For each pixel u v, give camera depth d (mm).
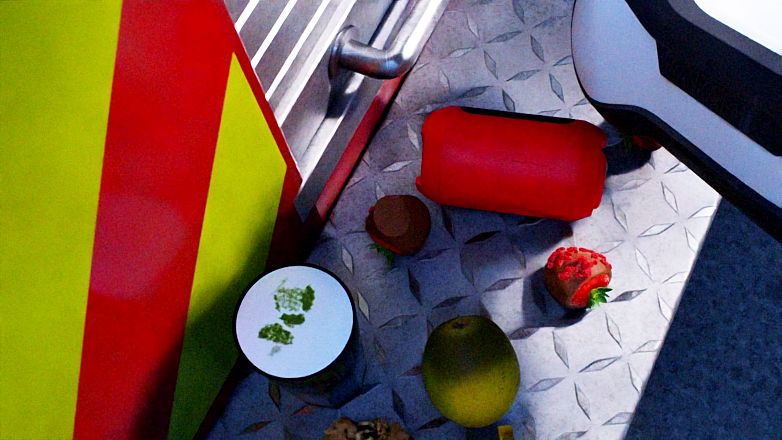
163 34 463
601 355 713
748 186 353
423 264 756
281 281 608
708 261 1314
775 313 1275
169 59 476
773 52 349
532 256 750
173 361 618
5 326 435
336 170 763
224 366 702
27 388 471
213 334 661
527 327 727
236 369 729
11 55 370
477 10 847
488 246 757
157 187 514
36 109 397
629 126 447
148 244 529
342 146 749
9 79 375
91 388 531
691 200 755
